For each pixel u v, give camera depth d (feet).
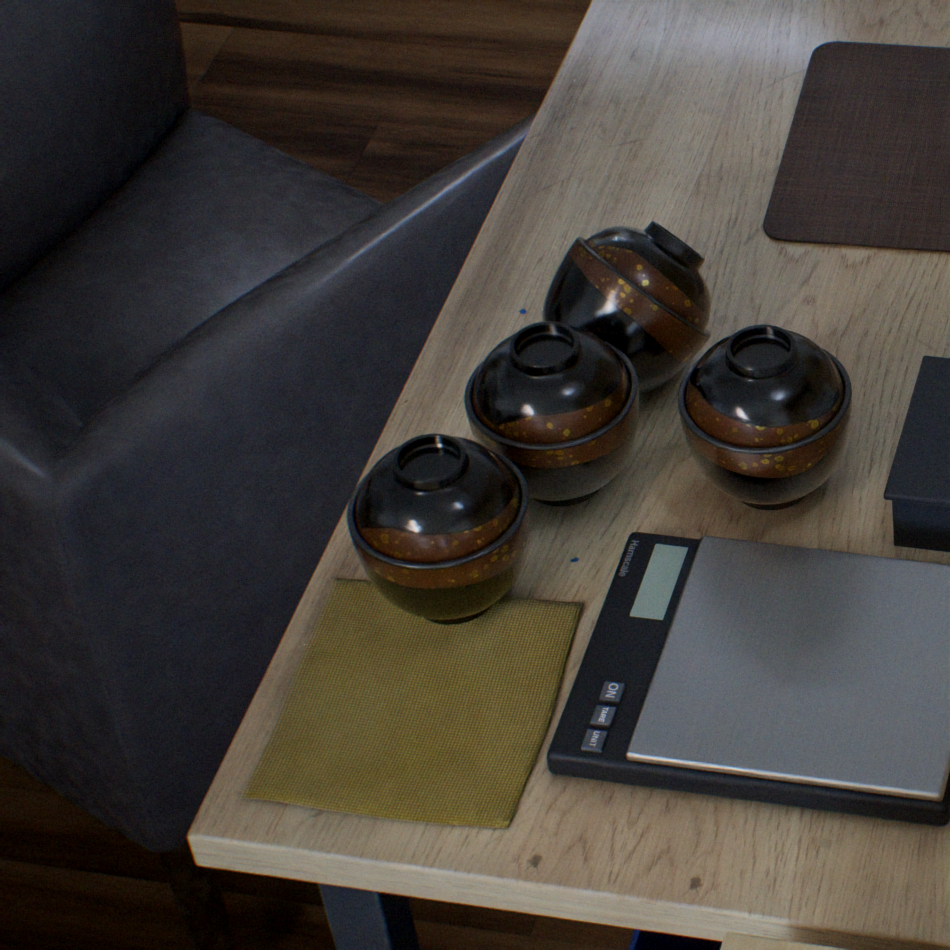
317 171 9.564
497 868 5.467
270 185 9.341
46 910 9.146
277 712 5.784
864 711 5.609
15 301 8.963
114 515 7.281
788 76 7.369
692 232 6.901
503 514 5.745
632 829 5.528
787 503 6.164
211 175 9.396
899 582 5.869
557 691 5.791
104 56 9.176
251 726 5.758
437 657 5.877
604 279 6.214
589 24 7.573
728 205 6.975
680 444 6.341
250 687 8.006
